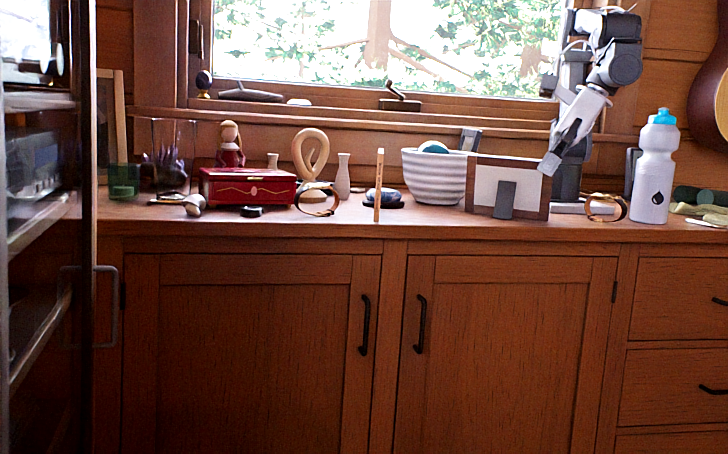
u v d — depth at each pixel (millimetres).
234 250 1092
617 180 1806
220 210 1157
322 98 1635
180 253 1075
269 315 1135
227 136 1366
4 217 507
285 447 1186
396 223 1143
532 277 1241
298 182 1487
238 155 1390
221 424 1148
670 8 1752
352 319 1166
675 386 1367
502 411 1286
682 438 1394
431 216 1244
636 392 1346
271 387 1159
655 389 1356
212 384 1131
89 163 909
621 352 1320
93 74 909
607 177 1797
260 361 1146
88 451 979
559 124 1190
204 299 1102
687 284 1329
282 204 1270
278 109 1547
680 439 1393
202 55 1523
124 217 1037
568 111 1187
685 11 1764
